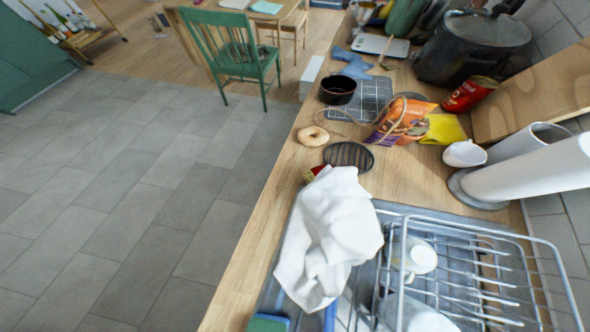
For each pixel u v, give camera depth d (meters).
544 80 0.477
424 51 0.673
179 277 1.130
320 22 2.718
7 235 1.222
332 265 0.386
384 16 0.891
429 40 0.656
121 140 1.614
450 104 0.614
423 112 0.402
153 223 1.282
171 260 1.173
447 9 0.814
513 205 0.479
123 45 2.318
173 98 1.880
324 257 0.381
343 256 0.377
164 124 1.712
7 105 1.704
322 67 0.747
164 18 2.466
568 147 0.302
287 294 0.378
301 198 0.405
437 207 0.472
